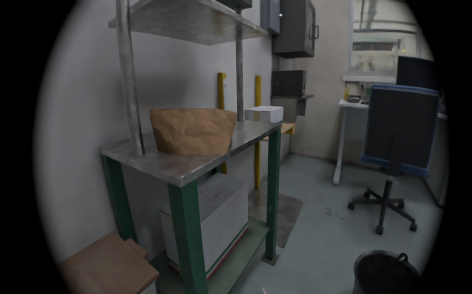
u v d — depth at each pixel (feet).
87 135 1.945
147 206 2.767
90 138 1.978
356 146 7.562
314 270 3.343
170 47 2.763
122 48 1.423
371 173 6.973
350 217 4.677
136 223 2.627
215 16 1.770
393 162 3.577
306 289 3.009
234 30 2.277
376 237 3.947
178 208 1.360
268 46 5.761
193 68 3.232
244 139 2.144
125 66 1.465
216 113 1.896
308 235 4.194
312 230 4.336
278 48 5.851
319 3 7.001
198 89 3.405
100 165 2.112
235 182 3.040
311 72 7.856
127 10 1.380
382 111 3.539
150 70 2.536
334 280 3.112
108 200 2.238
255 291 3.031
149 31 2.074
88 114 1.926
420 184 5.925
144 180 2.678
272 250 3.498
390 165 3.629
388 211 4.759
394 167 3.581
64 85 1.661
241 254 2.847
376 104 3.583
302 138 8.744
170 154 1.716
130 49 1.467
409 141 3.322
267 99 6.182
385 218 4.509
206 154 1.679
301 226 4.482
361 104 5.236
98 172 2.099
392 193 5.568
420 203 4.906
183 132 1.692
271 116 3.973
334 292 2.905
